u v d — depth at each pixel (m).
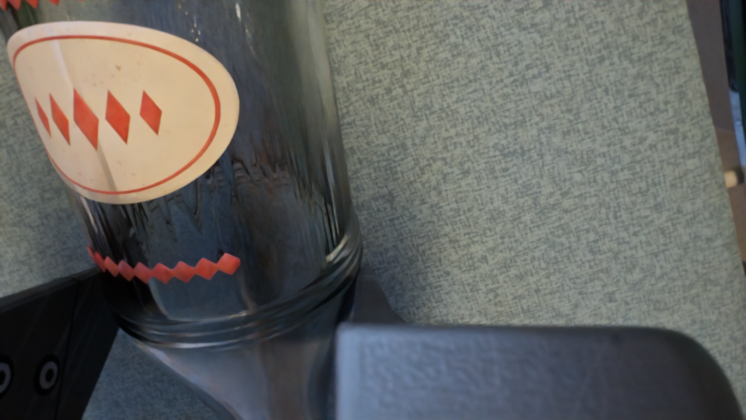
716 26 0.621
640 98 0.147
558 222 0.159
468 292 0.167
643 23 0.142
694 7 0.656
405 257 0.166
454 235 0.163
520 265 0.164
